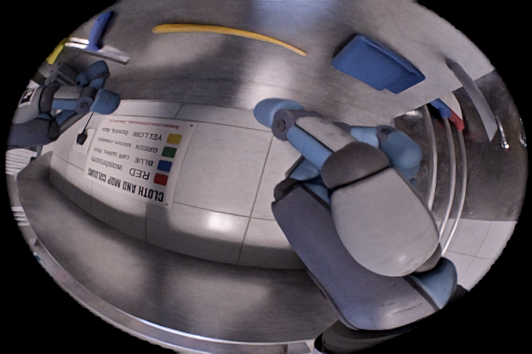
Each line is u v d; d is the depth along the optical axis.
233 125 0.305
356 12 0.058
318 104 0.300
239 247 0.272
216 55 0.204
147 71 0.239
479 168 0.269
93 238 0.151
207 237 0.270
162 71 0.248
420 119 0.366
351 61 0.146
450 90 0.115
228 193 0.287
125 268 0.123
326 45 0.148
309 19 0.097
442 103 0.323
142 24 0.073
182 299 0.105
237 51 0.192
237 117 0.308
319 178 0.054
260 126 0.310
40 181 0.146
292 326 0.070
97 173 0.257
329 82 0.247
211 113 0.305
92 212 0.240
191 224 0.271
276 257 0.275
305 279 0.222
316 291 0.173
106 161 0.264
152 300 0.076
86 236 0.140
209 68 0.248
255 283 0.196
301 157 0.061
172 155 0.283
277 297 0.154
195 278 0.175
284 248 0.279
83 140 0.246
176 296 0.107
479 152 0.272
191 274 0.185
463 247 0.189
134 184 0.266
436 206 0.328
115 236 0.209
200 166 0.289
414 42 0.067
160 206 0.267
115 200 0.258
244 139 0.303
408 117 0.357
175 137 0.289
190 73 0.265
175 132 0.290
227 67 0.243
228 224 0.278
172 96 0.276
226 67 0.243
